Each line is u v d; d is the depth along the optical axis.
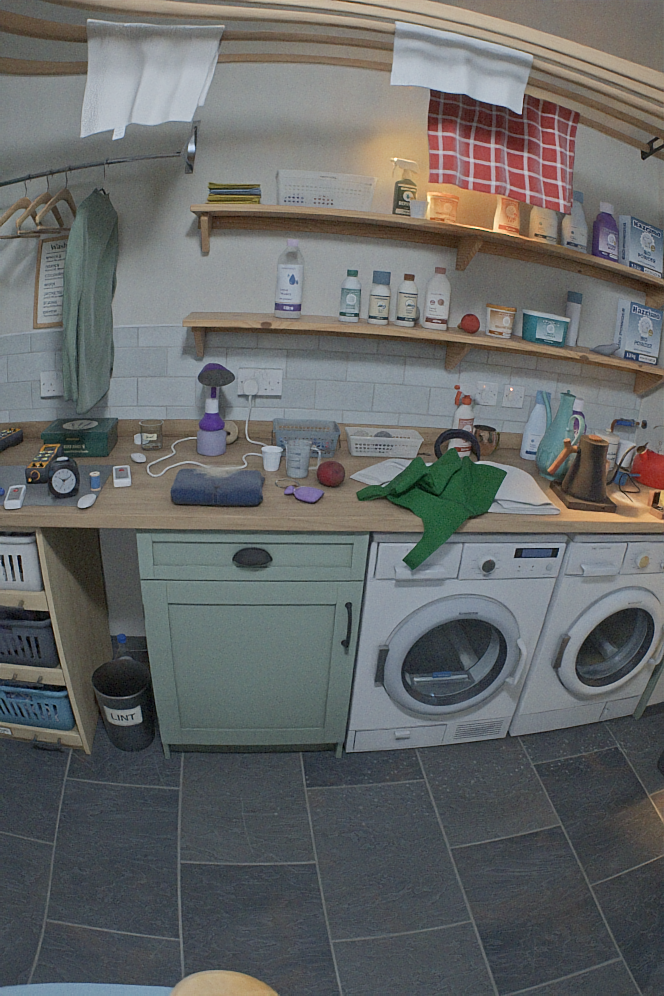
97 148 1.479
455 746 1.984
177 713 1.698
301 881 1.421
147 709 1.786
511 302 1.942
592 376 2.104
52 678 1.602
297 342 1.907
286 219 1.705
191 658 1.626
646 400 2.154
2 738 1.710
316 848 1.542
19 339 1.731
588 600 1.788
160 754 1.821
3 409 1.823
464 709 1.844
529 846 1.550
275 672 1.688
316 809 1.687
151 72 0.754
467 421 1.958
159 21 1.022
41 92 1.315
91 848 1.391
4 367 1.760
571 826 1.613
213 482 1.502
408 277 1.719
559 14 0.874
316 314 1.876
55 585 1.524
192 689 1.675
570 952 1.126
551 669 1.893
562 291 1.944
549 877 1.419
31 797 1.507
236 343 1.878
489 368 2.038
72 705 1.655
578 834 1.575
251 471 1.638
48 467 1.430
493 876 1.446
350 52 1.301
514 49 0.753
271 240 1.747
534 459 2.058
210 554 1.497
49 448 1.640
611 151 1.689
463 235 1.731
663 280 1.709
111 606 2.220
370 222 1.675
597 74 0.721
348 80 1.505
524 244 1.639
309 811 1.679
